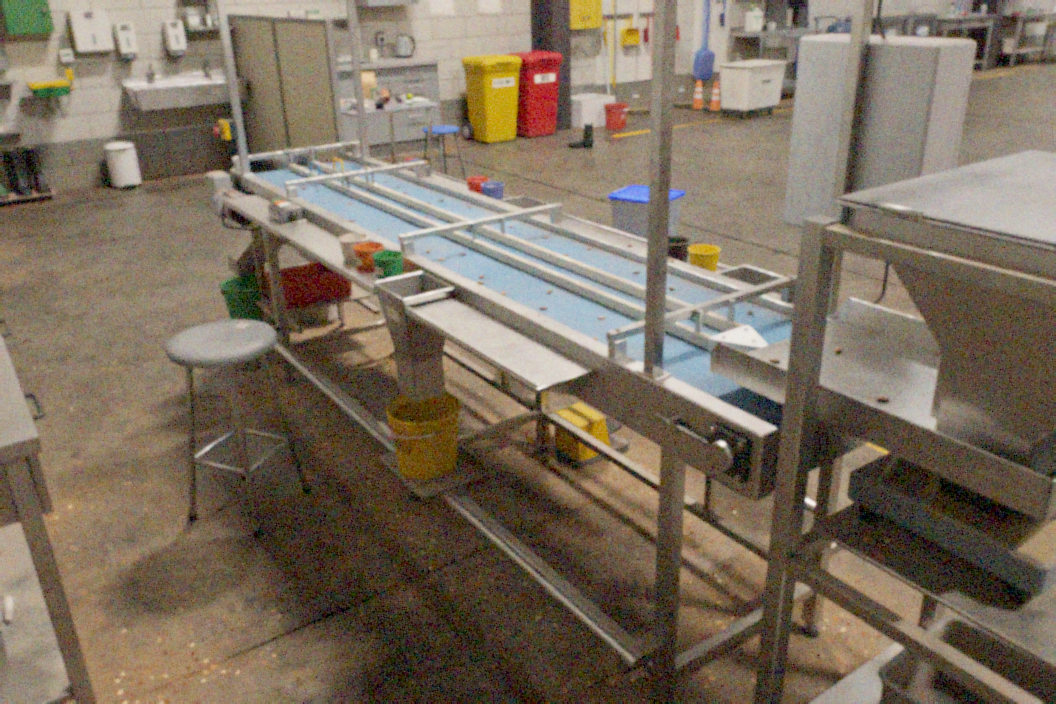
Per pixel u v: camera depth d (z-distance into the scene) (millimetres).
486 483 3084
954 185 1347
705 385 1766
